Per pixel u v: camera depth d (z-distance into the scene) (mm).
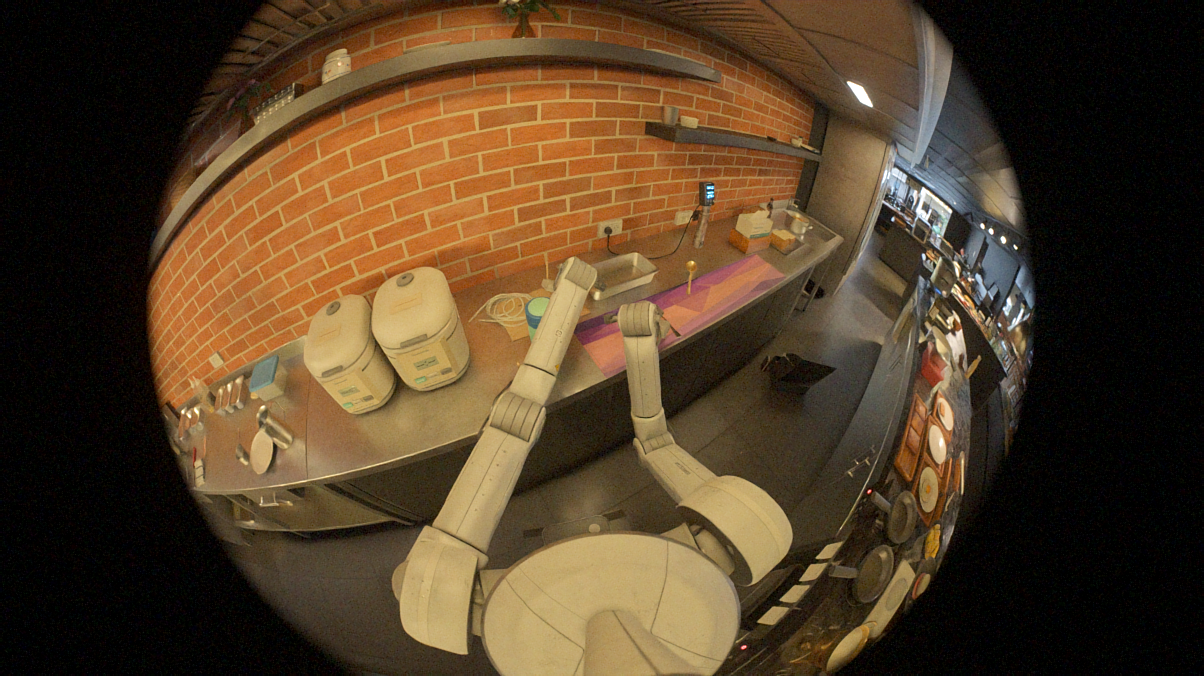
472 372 858
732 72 1083
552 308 651
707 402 1769
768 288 1231
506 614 161
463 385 819
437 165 812
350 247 778
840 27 261
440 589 179
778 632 198
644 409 678
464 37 564
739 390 1827
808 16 309
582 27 704
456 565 227
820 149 2039
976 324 1006
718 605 160
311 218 622
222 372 472
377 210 775
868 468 649
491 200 1000
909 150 1075
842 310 2500
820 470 1266
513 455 451
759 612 593
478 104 751
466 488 368
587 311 1077
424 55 442
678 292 1182
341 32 303
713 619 141
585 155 1076
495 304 1091
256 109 205
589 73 848
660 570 207
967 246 3318
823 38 394
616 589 190
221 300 413
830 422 1528
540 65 755
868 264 3472
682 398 1571
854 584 181
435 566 209
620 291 1159
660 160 1264
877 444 728
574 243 1326
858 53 336
